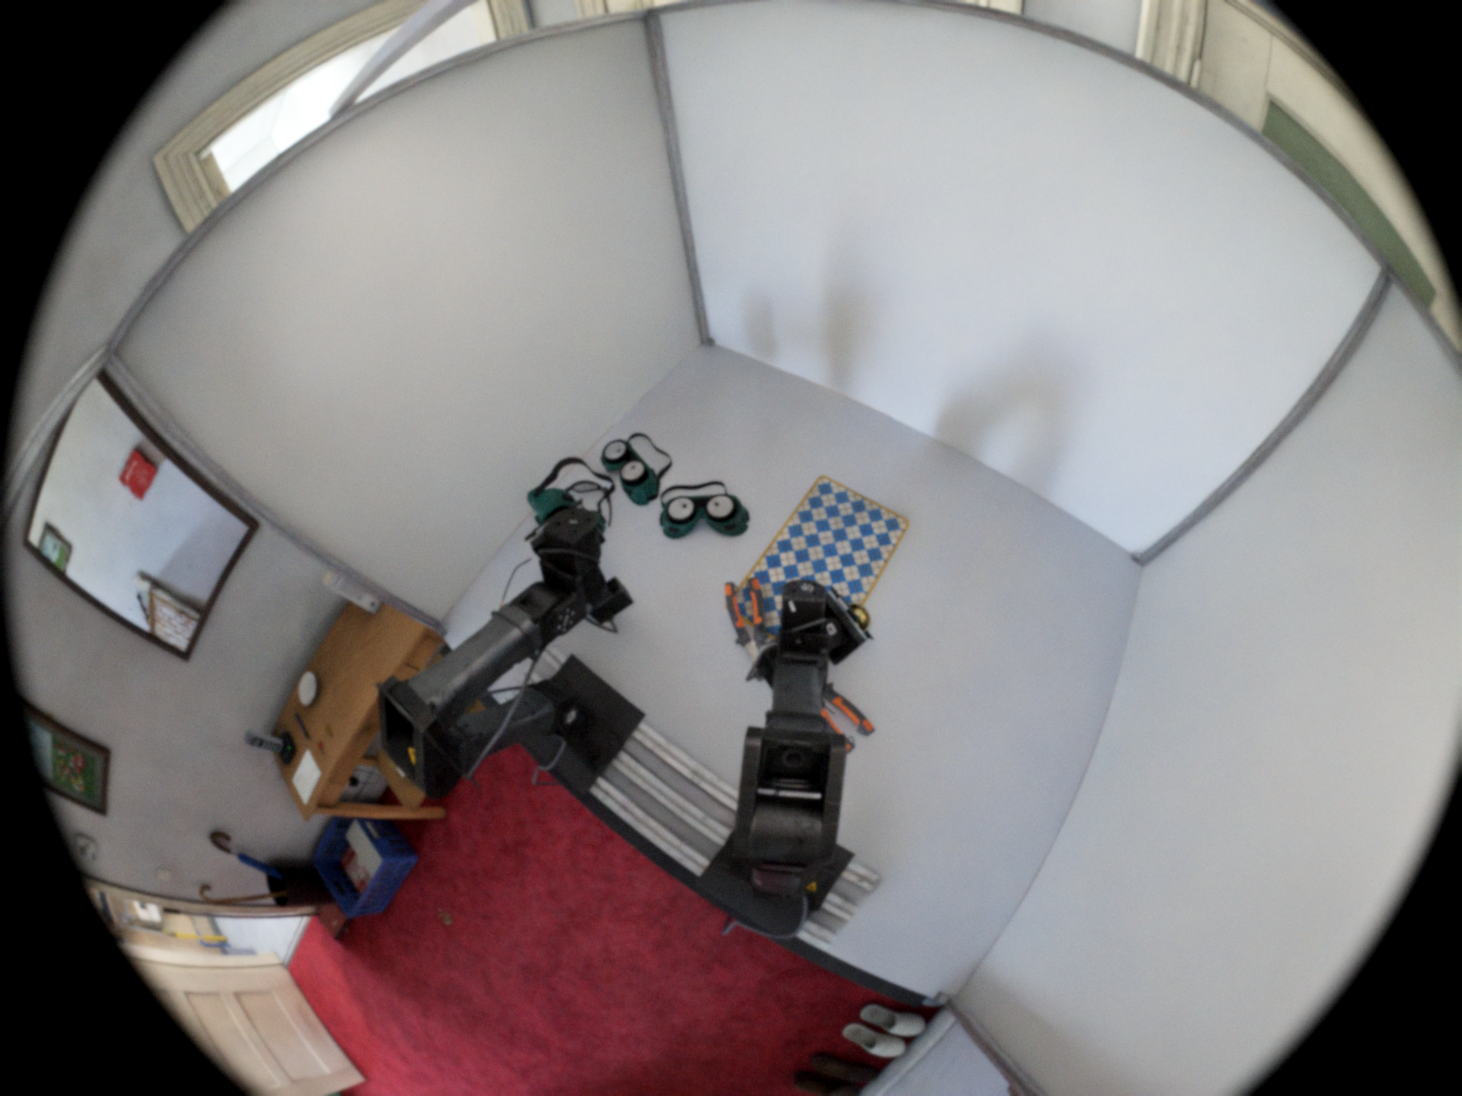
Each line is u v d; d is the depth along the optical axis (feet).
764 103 1.893
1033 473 2.985
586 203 2.256
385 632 3.380
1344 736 0.438
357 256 1.332
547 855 4.512
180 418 0.834
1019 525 2.989
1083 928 1.214
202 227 0.523
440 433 2.303
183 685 1.786
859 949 1.833
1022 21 0.798
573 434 3.322
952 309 2.431
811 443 3.430
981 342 2.482
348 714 3.002
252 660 2.609
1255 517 1.461
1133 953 0.824
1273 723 0.859
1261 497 1.437
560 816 4.764
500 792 4.897
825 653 2.005
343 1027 2.269
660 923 4.104
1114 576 2.731
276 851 2.932
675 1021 3.402
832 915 1.955
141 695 1.247
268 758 2.882
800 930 1.713
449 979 3.432
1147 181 1.089
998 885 1.910
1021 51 0.959
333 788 2.870
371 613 3.479
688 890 4.310
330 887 3.355
